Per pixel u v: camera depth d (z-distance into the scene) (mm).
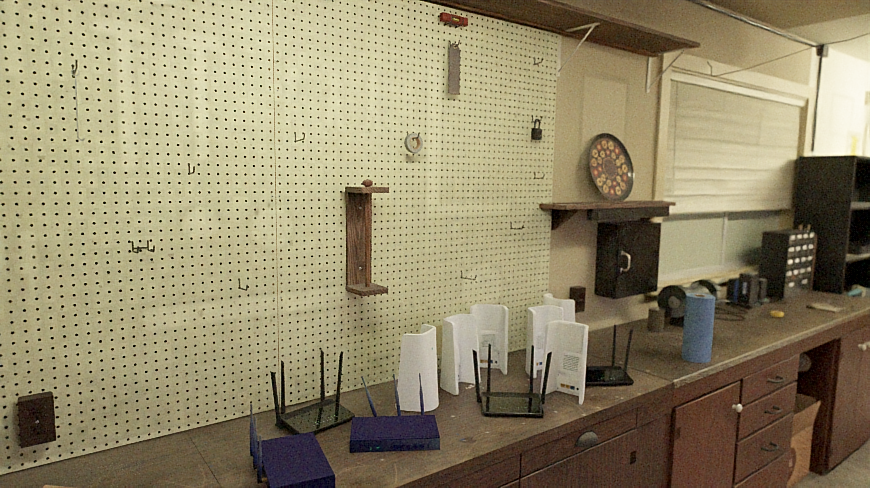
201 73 1510
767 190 3699
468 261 2147
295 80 1667
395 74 1869
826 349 3076
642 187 2822
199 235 1550
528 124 2262
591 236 2620
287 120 1665
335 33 1727
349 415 1664
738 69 3237
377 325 1930
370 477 1357
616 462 1866
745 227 3766
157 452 1462
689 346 2259
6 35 1259
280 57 1633
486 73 2103
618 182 2611
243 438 1546
